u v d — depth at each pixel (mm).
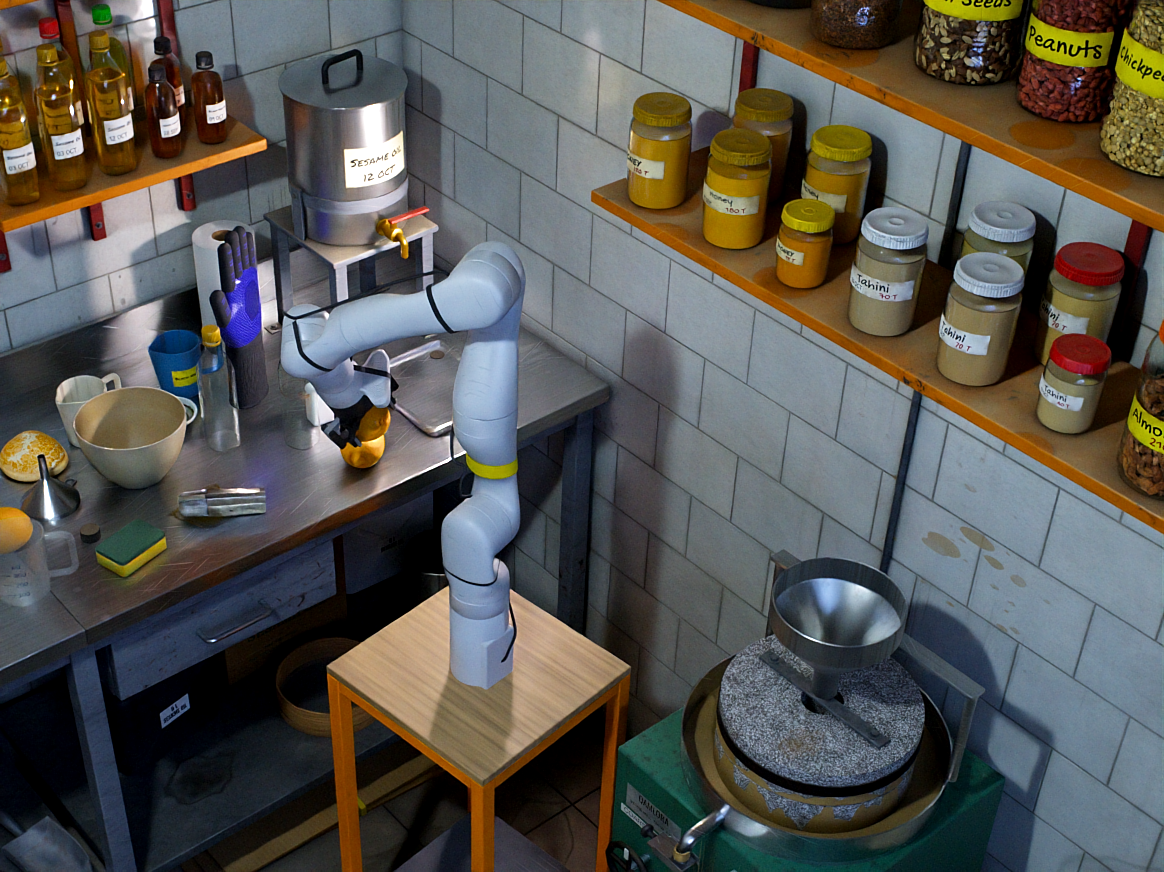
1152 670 2372
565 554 3362
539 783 3489
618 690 2690
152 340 3156
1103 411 2091
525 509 3536
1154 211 1776
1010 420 2069
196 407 2967
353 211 2952
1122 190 1811
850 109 2404
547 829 3392
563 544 3353
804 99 2466
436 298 2222
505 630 2600
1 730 3305
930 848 2481
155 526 2740
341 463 2890
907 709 2472
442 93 3181
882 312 2184
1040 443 2032
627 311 2996
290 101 2863
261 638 3400
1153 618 2335
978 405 2092
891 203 2413
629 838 2657
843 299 2283
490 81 3048
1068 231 2194
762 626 3047
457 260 3366
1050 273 2132
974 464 2485
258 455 2900
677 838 2541
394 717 2583
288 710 3298
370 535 3561
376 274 3391
